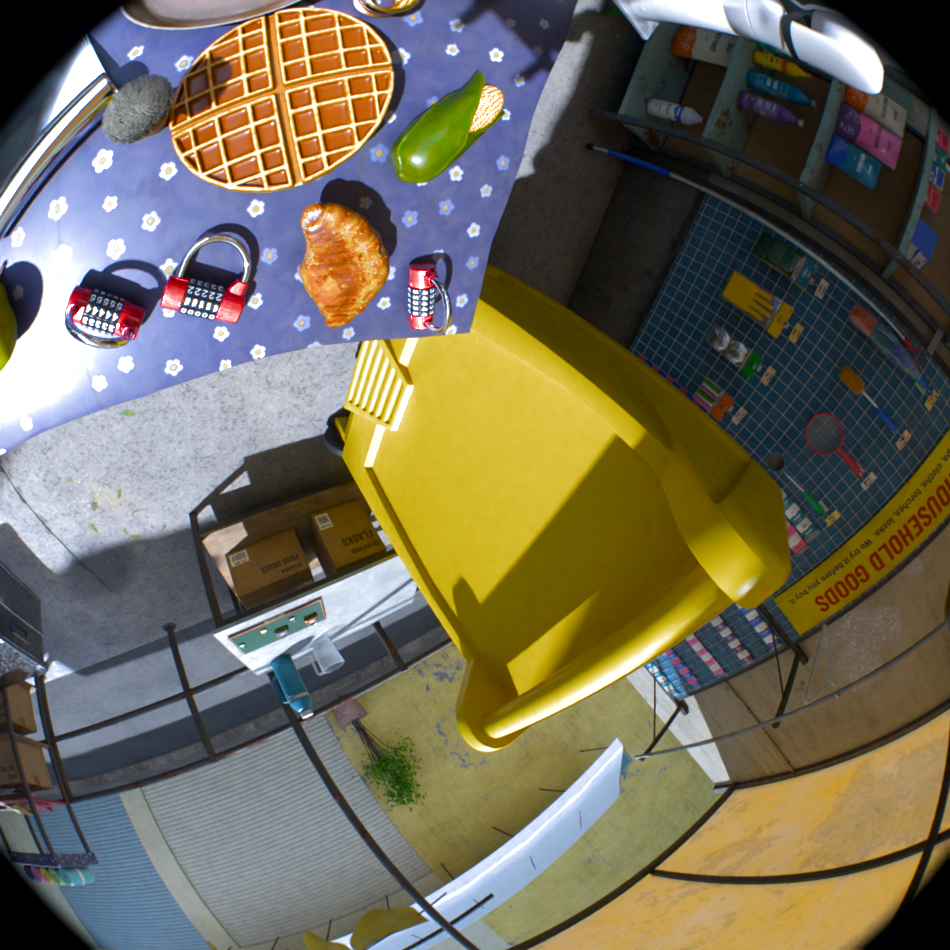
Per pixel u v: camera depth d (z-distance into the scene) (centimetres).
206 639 183.9
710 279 110.5
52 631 86.2
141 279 18.9
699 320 120.8
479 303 71.0
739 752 151.8
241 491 133.0
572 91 77.2
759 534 32.3
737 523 33.2
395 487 108.2
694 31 39.1
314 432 138.6
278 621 112.2
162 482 102.5
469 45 17.3
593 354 80.5
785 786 111.5
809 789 89.7
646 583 56.2
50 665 90.3
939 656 50.8
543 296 110.2
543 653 75.0
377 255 27.9
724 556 33.9
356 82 14.7
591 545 63.3
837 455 90.8
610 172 117.4
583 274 160.0
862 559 86.7
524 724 66.1
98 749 165.1
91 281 15.1
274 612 109.1
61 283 12.7
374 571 133.3
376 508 114.8
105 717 151.0
